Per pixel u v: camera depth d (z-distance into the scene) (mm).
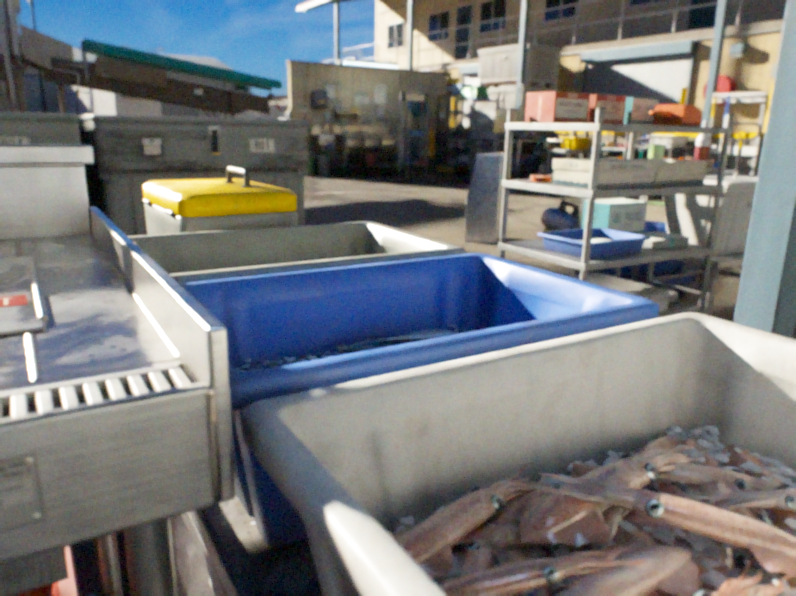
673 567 491
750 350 754
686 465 661
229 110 10383
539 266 5139
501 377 650
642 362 760
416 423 600
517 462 671
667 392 786
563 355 694
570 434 709
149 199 1706
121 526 440
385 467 580
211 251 1364
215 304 935
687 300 4194
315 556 531
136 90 9702
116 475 430
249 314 960
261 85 10477
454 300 1155
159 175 3946
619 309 843
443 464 620
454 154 14554
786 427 717
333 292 1032
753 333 755
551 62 16119
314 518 401
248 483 710
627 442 761
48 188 985
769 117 2023
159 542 574
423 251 1207
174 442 446
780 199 2024
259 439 483
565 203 5770
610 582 464
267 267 1044
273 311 983
